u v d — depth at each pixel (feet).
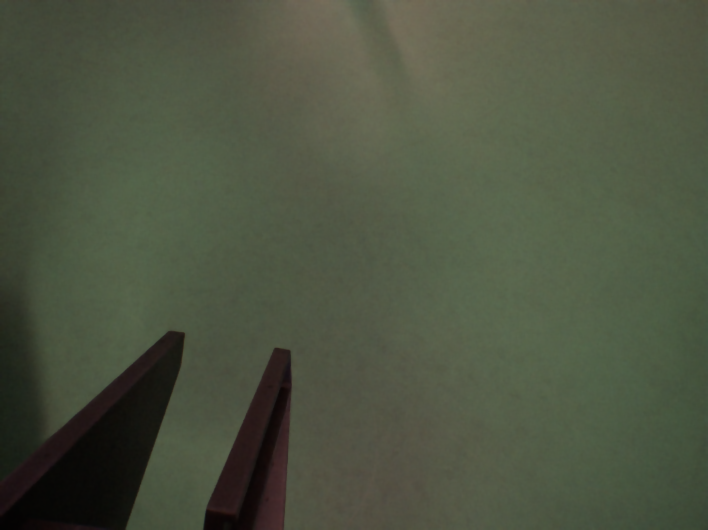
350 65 1.365
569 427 0.911
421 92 1.344
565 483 0.858
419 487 0.825
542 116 1.354
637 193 1.246
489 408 0.910
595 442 0.902
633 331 1.034
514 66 1.455
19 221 0.990
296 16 1.450
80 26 1.311
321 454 0.833
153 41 1.316
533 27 1.573
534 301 1.042
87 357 0.868
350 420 0.868
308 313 0.964
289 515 0.780
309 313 0.964
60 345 0.873
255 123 1.208
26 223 0.990
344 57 1.380
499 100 1.367
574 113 1.378
